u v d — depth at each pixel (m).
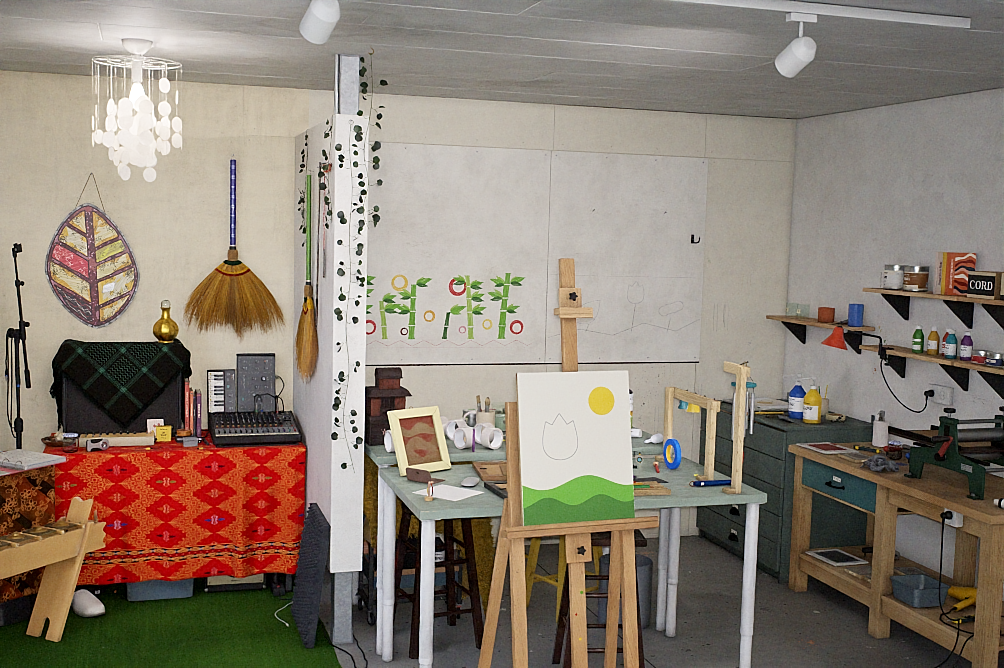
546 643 5.100
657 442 5.252
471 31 4.142
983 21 3.696
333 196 4.816
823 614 5.593
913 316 5.864
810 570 5.822
